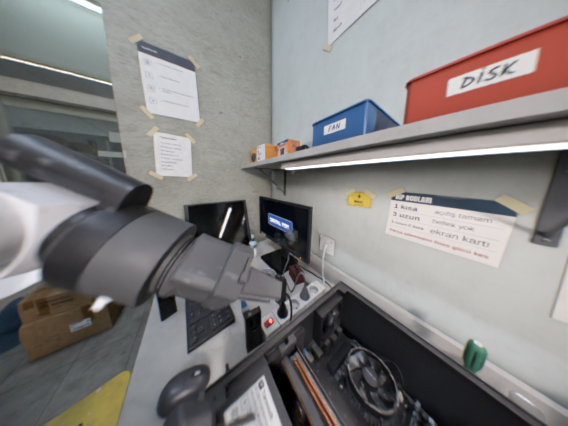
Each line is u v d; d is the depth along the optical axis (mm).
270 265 710
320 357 320
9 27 920
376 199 449
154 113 588
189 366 329
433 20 308
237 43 748
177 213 693
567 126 112
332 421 181
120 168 1414
